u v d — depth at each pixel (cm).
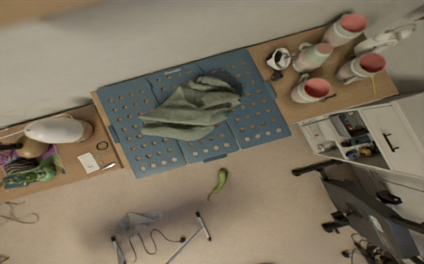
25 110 52.4
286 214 129.0
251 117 47.1
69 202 131.4
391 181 104.5
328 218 128.4
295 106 47.5
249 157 131.8
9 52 28.4
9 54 28.8
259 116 47.0
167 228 129.4
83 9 24.4
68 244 129.6
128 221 129.9
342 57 48.1
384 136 65.1
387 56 75.4
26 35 26.1
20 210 131.5
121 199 131.1
